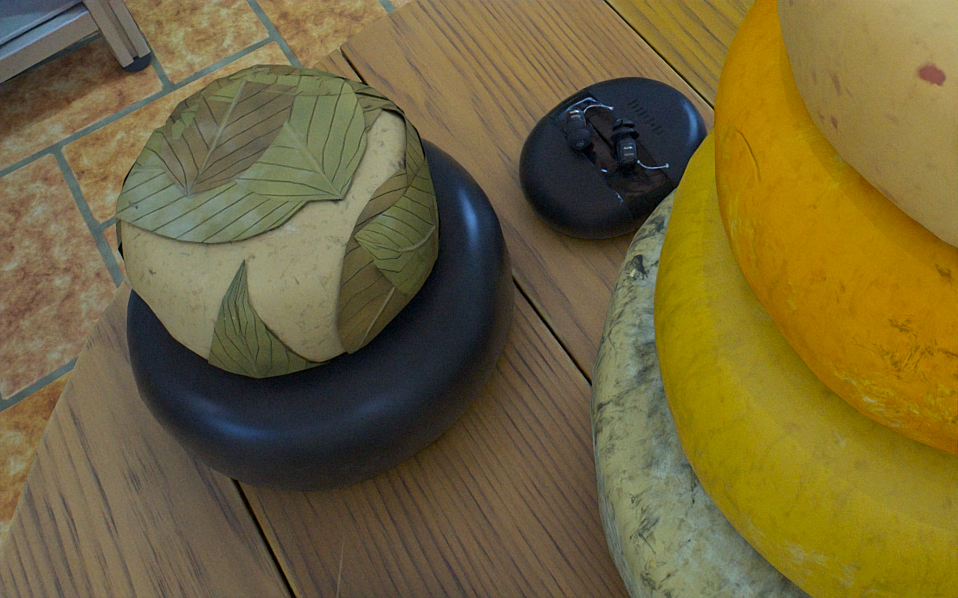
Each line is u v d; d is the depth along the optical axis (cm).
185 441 33.6
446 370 34.4
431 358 34.1
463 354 34.9
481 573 35.0
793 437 22.0
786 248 19.5
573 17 51.5
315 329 30.9
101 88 143.2
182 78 144.6
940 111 15.0
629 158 42.4
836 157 19.4
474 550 35.5
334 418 32.7
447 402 34.9
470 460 37.4
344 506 36.3
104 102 141.7
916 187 16.3
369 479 36.9
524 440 37.9
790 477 21.9
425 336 34.2
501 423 38.3
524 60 49.6
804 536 22.0
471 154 46.1
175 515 36.1
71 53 147.2
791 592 26.1
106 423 38.1
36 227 129.0
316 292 30.2
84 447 37.5
